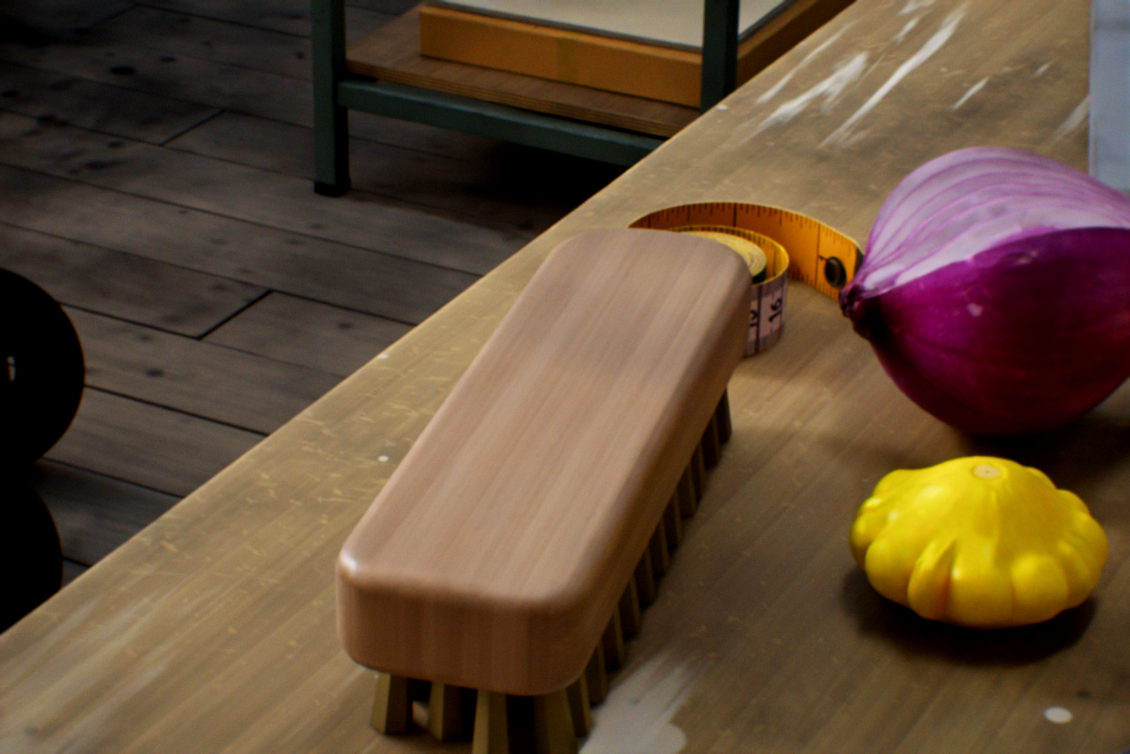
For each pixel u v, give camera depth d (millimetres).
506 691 469
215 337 2713
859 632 533
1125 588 550
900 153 769
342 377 2637
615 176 3119
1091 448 606
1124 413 622
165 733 497
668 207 681
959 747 497
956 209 604
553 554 473
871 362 645
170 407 2570
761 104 804
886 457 601
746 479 590
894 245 599
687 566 556
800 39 3023
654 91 2892
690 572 553
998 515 524
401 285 2833
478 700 486
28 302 2351
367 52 3024
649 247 597
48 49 3488
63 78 3390
